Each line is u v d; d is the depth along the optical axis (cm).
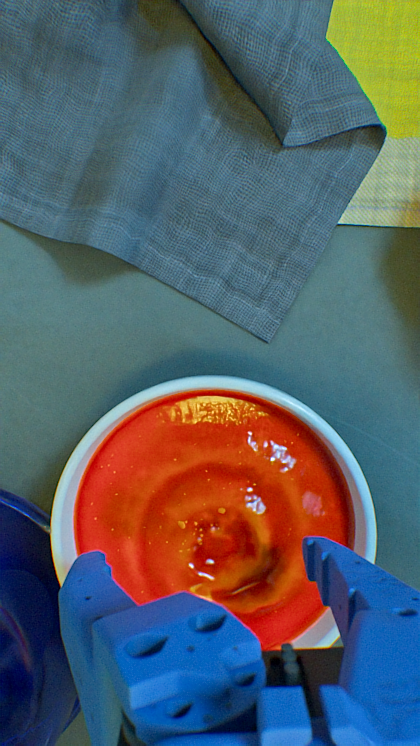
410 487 20.5
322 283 19.9
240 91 18.9
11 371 20.7
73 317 20.4
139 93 18.5
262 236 19.4
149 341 20.3
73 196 19.2
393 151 19.2
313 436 17.1
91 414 20.7
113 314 20.3
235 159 19.1
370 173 19.3
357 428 20.3
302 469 17.2
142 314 20.3
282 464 17.1
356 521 17.2
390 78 18.9
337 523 17.4
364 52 18.8
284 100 17.2
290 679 7.8
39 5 17.4
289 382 20.3
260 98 17.6
